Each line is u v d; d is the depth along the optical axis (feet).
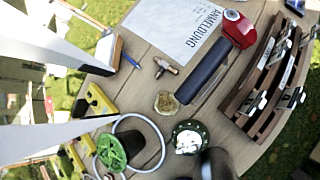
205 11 0.813
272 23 0.535
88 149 1.118
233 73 0.711
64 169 6.670
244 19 0.517
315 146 1.050
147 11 1.053
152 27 1.005
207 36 0.799
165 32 0.945
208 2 0.803
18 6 2.851
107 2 5.361
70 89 6.052
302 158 1.320
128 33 1.122
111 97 1.129
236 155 0.640
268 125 0.480
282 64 0.504
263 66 0.520
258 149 0.573
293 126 1.734
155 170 0.874
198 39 0.826
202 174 0.450
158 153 0.881
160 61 0.883
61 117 4.661
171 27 0.927
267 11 0.571
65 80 6.580
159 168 0.862
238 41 0.632
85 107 1.237
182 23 0.889
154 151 0.894
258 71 0.535
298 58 0.392
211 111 0.754
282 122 0.511
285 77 0.443
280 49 0.379
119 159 0.620
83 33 6.179
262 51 0.536
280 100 0.449
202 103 0.792
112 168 0.640
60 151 5.962
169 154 0.842
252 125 0.530
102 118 0.229
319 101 1.257
